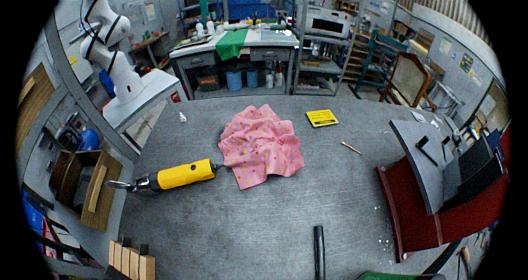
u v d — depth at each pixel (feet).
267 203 0.837
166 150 1.071
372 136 1.143
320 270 0.546
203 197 0.853
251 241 0.701
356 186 0.873
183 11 7.394
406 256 0.459
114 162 1.015
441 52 4.480
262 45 3.569
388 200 0.750
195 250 0.648
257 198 0.857
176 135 1.168
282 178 0.935
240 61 6.922
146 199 0.809
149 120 5.393
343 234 0.692
